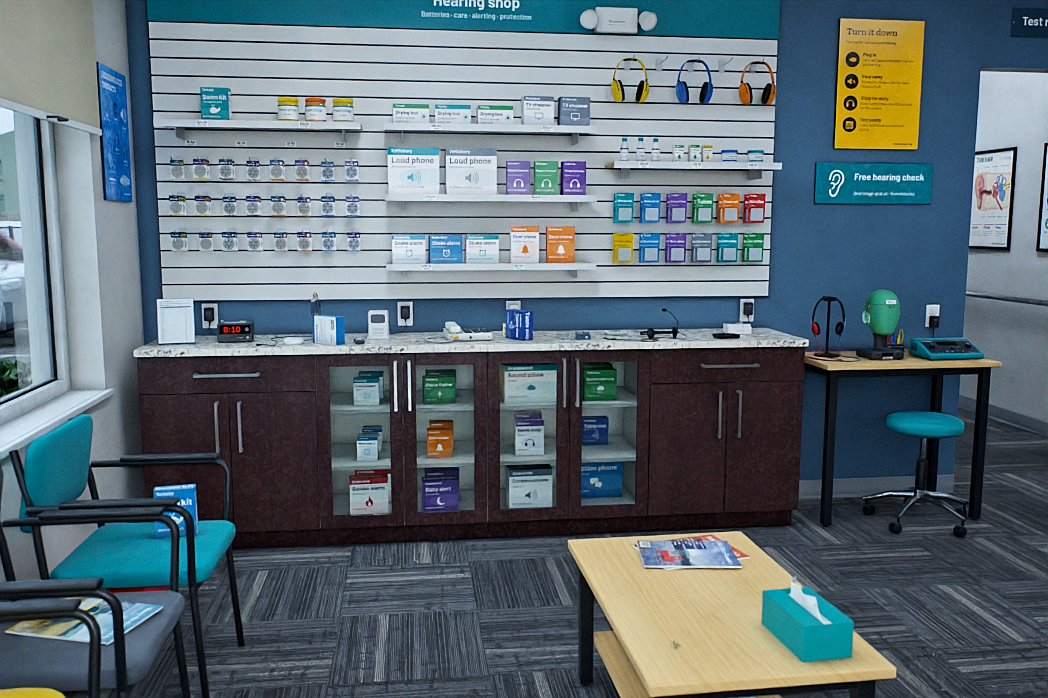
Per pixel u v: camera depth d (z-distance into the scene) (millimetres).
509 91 4295
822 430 4759
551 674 2915
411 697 2772
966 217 4705
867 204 4626
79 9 3389
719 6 4366
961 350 4380
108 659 2049
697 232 4501
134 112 4116
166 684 2847
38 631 2160
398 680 2875
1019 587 3622
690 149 4307
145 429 3837
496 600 3487
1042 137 6206
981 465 4401
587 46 4314
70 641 2122
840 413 4760
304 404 3909
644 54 4354
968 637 3182
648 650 2101
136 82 4100
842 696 2783
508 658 3022
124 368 3954
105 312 3718
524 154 4343
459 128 4089
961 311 4771
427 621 3302
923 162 4635
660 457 4151
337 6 4141
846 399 4753
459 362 3972
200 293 4235
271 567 3818
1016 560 3914
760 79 4443
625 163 4207
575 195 4197
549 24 4273
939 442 4856
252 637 3172
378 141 4248
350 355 3907
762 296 4619
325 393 3915
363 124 4229
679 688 1949
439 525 4136
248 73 4133
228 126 3960
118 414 3863
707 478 4194
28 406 3269
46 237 3536
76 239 3611
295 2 4115
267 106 4163
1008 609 3415
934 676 2907
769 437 4207
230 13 4086
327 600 3484
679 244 4411
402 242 4180
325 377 3905
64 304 3627
